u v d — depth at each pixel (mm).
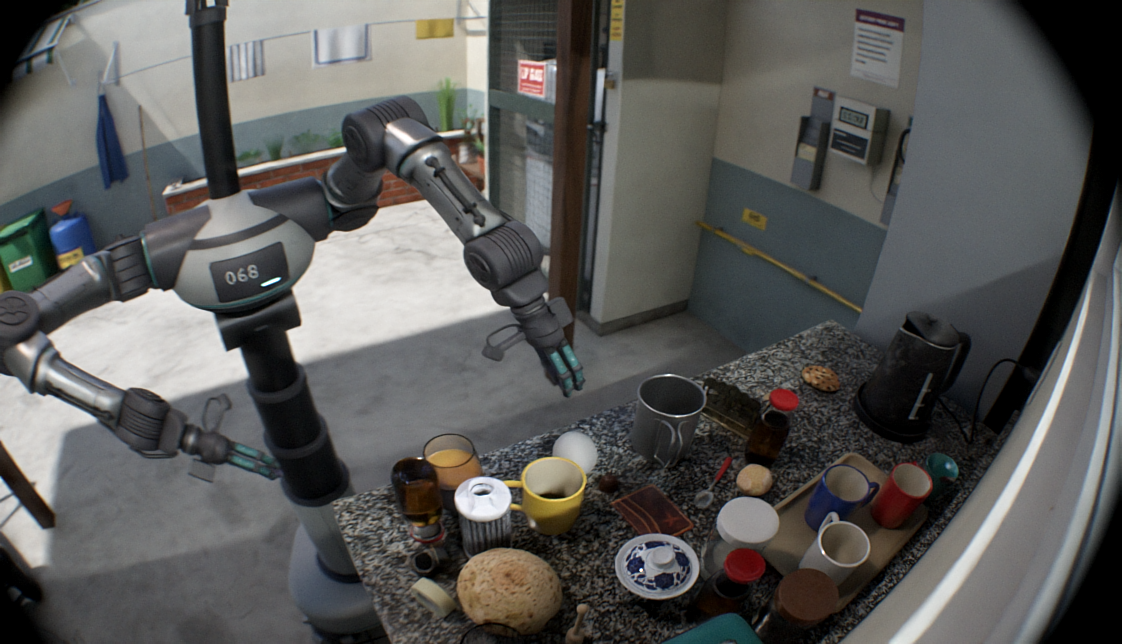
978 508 278
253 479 1748
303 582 1159
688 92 2064
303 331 2594
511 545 667
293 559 1219
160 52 2812
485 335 2601
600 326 2574
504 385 2284
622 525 710
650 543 603
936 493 665
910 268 982
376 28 3653
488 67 2693
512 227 546
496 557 558
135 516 1496
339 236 3636
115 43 2520
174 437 482
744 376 1003
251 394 855
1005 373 807
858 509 640
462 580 550
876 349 1091
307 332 2587
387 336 2574
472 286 3015
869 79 1483
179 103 3156
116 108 2847
